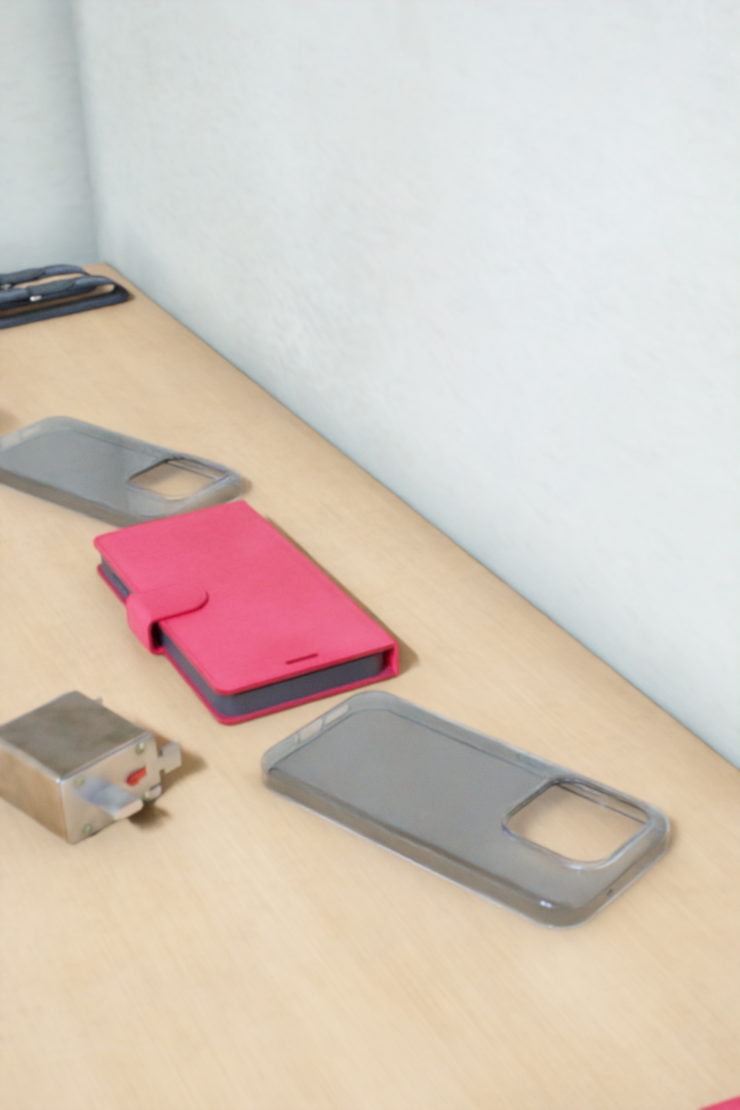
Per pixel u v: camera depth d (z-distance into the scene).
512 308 0.761
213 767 0.692
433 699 0.731
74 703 0.683
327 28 0.863
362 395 0.931
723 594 0.665
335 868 0.631
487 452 0.815
